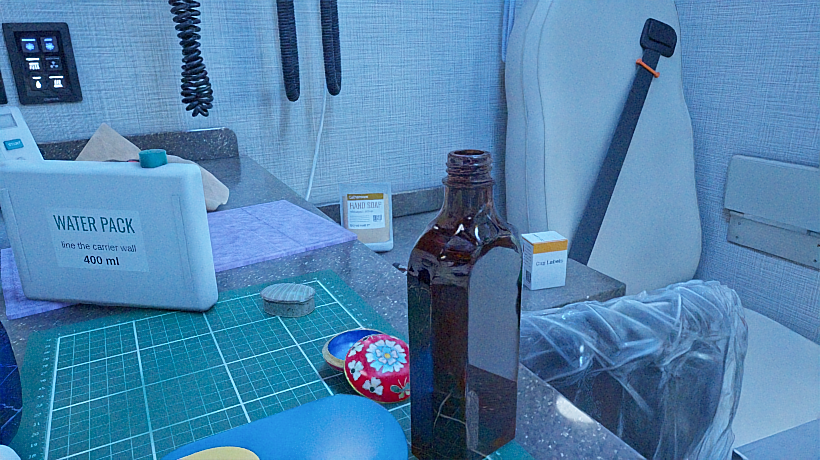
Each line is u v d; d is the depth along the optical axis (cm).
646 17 127.5
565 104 120.0
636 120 127.7
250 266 54.9
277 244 59.5
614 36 124.4
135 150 74.3
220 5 101.1
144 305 45.3
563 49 118.3
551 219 118.9
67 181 42.6
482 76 130.5
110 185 42.1
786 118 124.0
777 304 132.6
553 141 117.4
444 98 127.4
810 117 119.7
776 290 132.3
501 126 136.8
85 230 43.7
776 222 127.1
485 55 129.3
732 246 140.3
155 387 35.3
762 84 127.4
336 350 37.6
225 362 37.9
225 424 31.7
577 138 123.2
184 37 88.8
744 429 95.0
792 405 101.5
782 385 107.7
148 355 39.0
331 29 99.5
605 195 124.3
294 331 41.8
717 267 144.9
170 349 39.7
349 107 117.6
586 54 121.6
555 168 118.7
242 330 42.1
